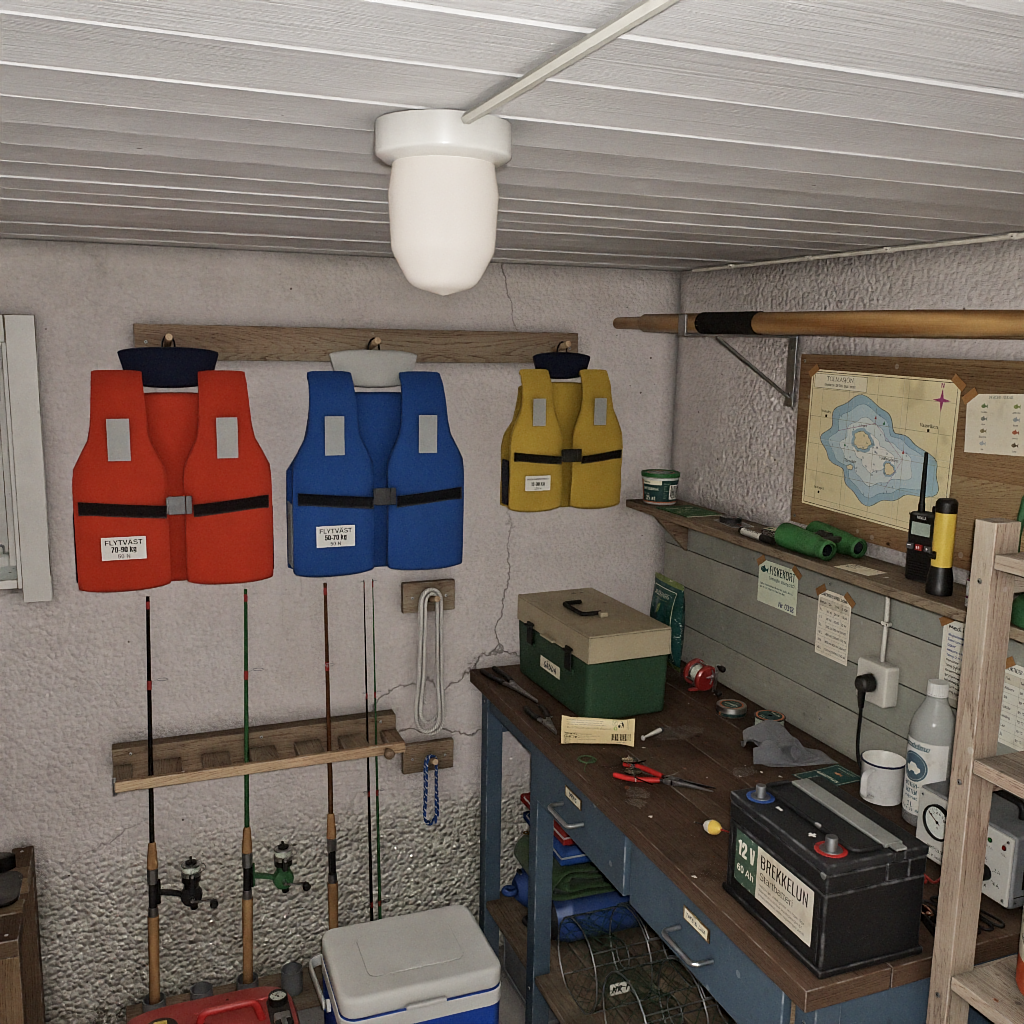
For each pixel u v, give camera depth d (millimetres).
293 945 2592
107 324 2181
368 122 886
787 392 2258
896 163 1042
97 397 2074
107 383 2088
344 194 1353
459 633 2619
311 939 2609
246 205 1484
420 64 696
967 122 844
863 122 855
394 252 891
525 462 2457
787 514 2299
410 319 2432
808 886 1384
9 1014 1957
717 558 2537
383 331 2383
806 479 2202
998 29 602
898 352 1950
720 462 2545
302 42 650
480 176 862
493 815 2656
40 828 2305
